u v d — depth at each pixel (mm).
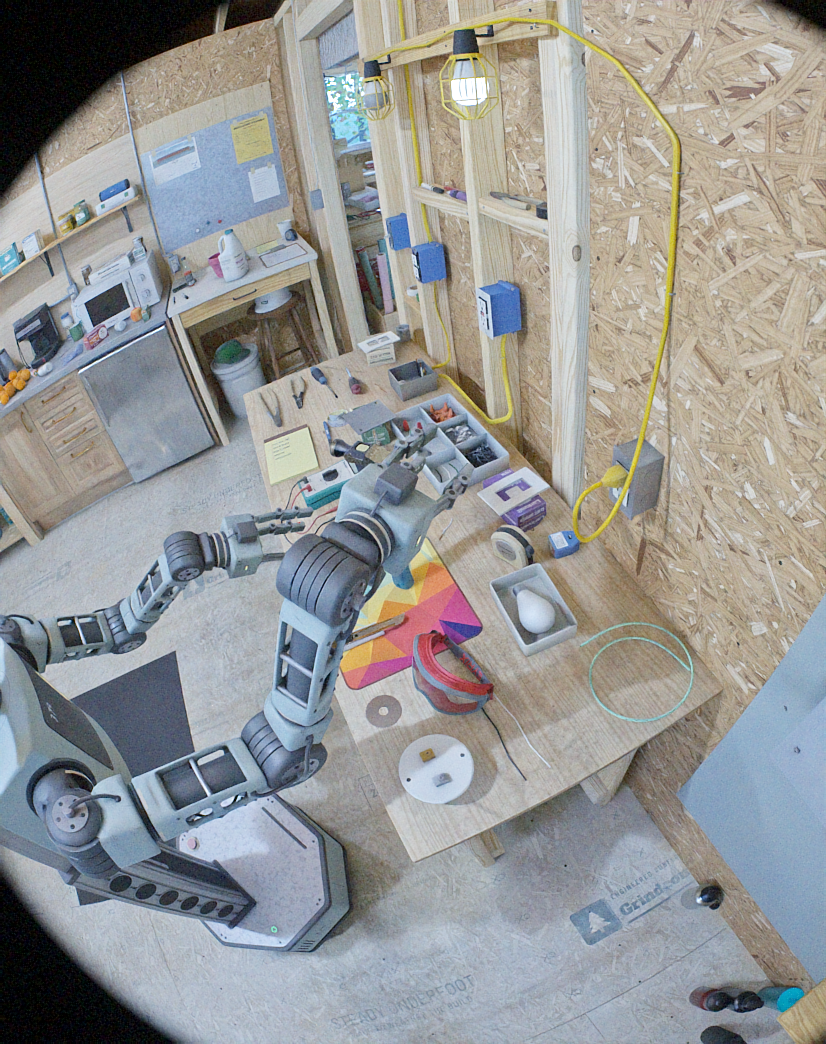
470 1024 1043
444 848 709
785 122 323
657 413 739
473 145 847
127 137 1725
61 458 2276
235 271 2223
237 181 2313
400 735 835
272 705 606
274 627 2011
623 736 810
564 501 1185
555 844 1436
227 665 1900
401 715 859
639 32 378
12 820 396
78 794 451
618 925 1240
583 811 1500
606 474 781
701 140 423
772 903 868
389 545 556
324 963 1171
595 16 405
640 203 560
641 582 988
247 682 1850
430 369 1443
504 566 1051
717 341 569
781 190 379
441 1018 1058
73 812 421
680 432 710
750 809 855
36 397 1977
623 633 936
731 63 322
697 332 592
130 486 2694
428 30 831
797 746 523
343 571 482
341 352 3332
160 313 2149
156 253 2340
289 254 2397
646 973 1120
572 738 816
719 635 811
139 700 1782
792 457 538
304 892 1126
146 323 2114
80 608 2108
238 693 1819
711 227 486
